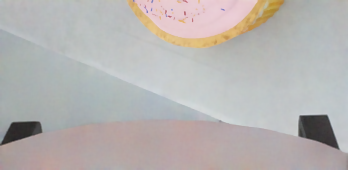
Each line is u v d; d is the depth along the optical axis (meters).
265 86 0.263
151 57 0.287
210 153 0.061
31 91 0.688
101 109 0.818
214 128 0.067
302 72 0.256
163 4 0.225
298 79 0.257
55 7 0.309
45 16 0.312
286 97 0.260
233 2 0.223
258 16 0.232
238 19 0.230
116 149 0.062
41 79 0.696
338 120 0.251
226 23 0.230
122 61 0.294
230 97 0.271
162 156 0.060
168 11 0.226
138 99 0.888
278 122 0.262
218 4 0.223
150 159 0.059
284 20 0.257
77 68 0.745
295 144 0.066
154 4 0.227
